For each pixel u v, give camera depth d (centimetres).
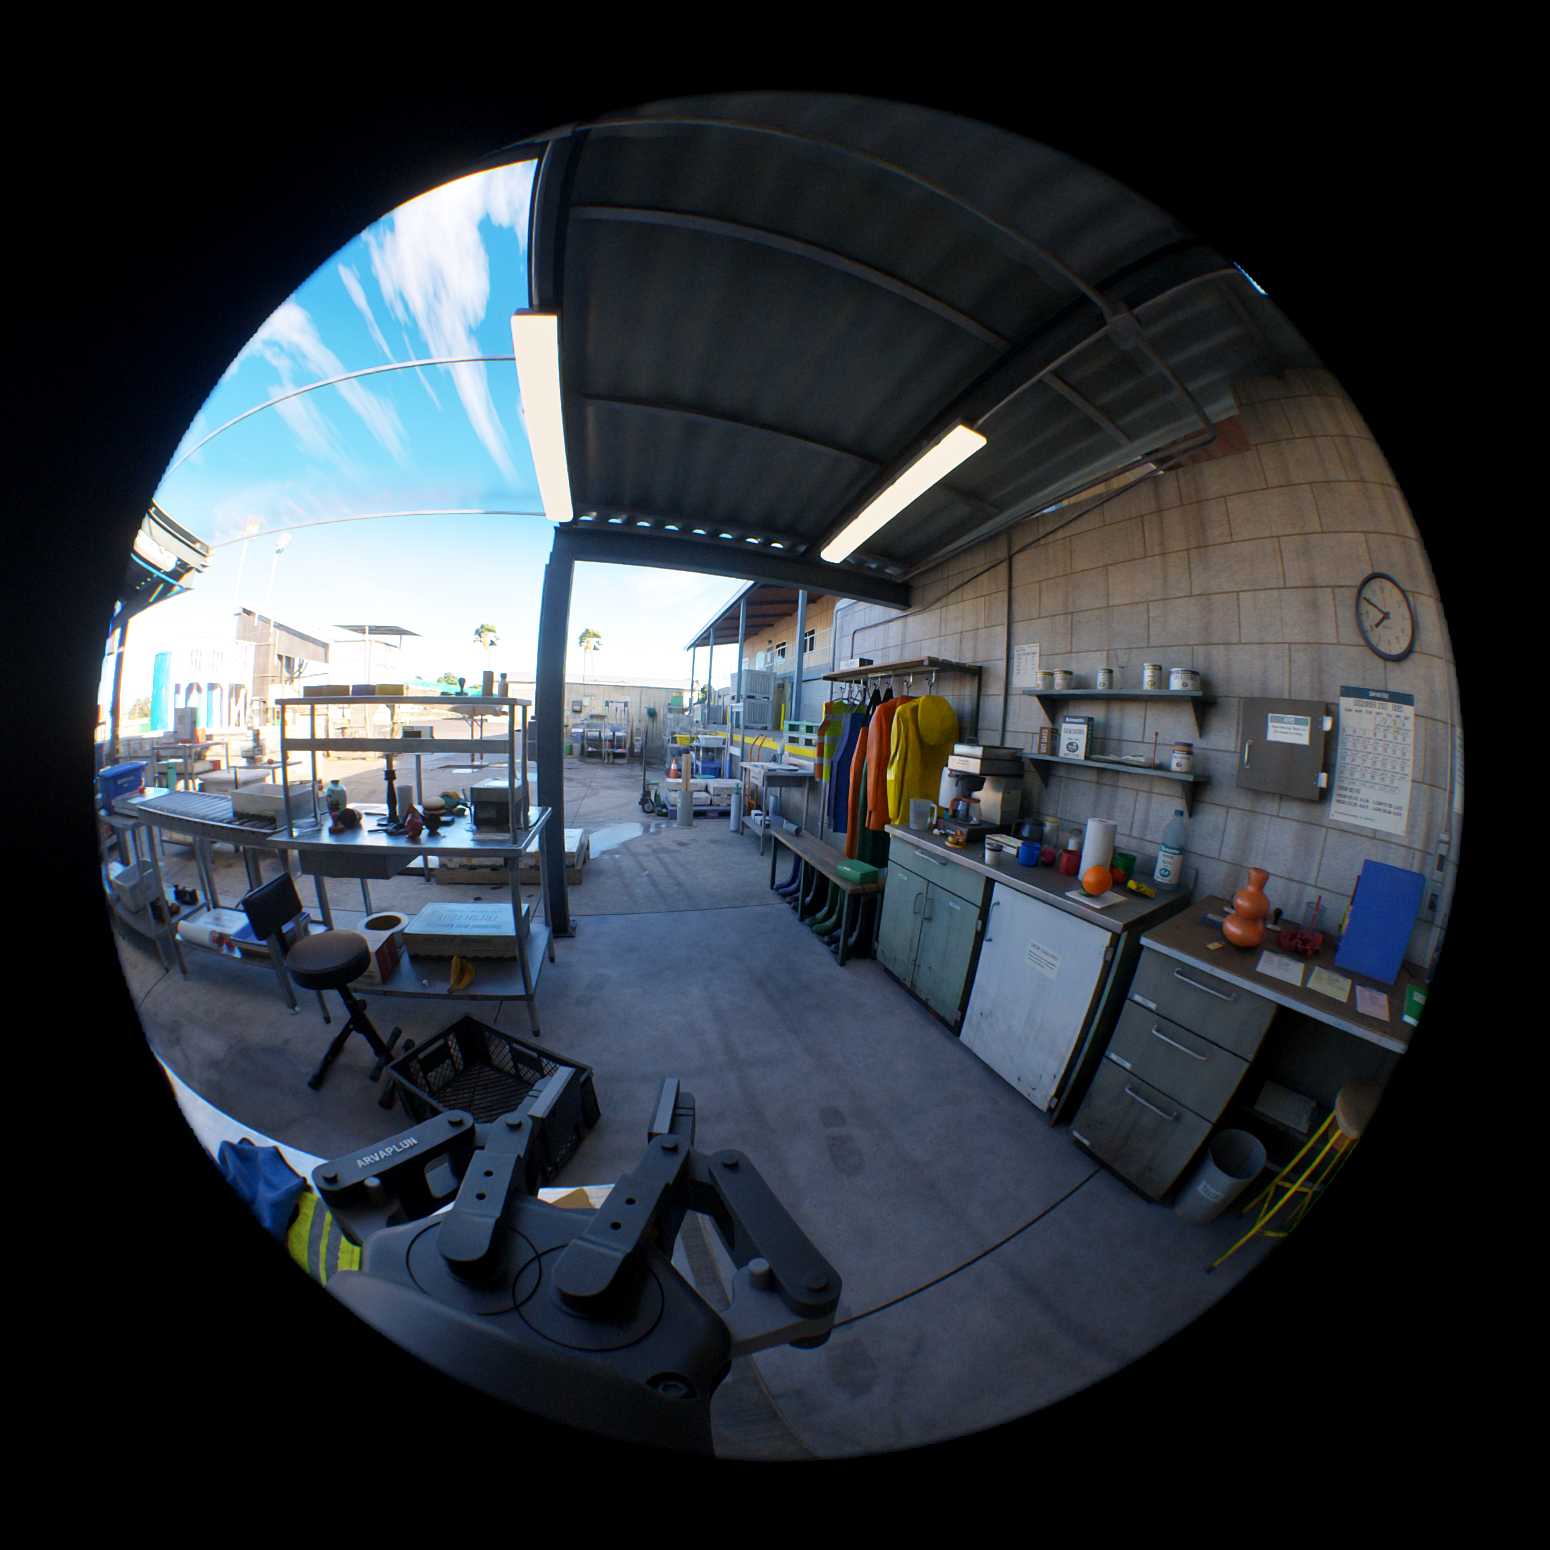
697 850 444.4
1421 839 35.3
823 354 126.2
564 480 162.2
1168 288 43.2
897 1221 87.4
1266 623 95.0
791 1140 119.8
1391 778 50.9
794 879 346.8
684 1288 5.4
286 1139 54.9
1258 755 98.1
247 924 115.1
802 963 240.0
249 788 117.3
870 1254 77.0
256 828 105.4
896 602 302.7
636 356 122.1
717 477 210.7
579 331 105.7
